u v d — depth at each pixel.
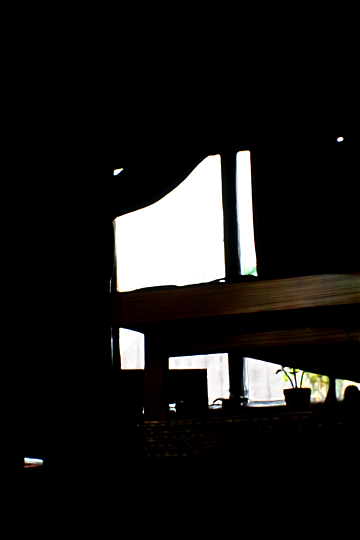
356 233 1.812
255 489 1.386
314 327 1.856
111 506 1.443
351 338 1.833
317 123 1.857
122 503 1.438
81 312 2.677
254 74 1.900
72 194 6.257
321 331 1.851
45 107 6.336
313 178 1.848
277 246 1.857
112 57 6.442
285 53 1.878
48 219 6.516
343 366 2.667
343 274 1.779
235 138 2.485
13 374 2.503
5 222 6.606
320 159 1.848
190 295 1.859
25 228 6.558
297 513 1.366
